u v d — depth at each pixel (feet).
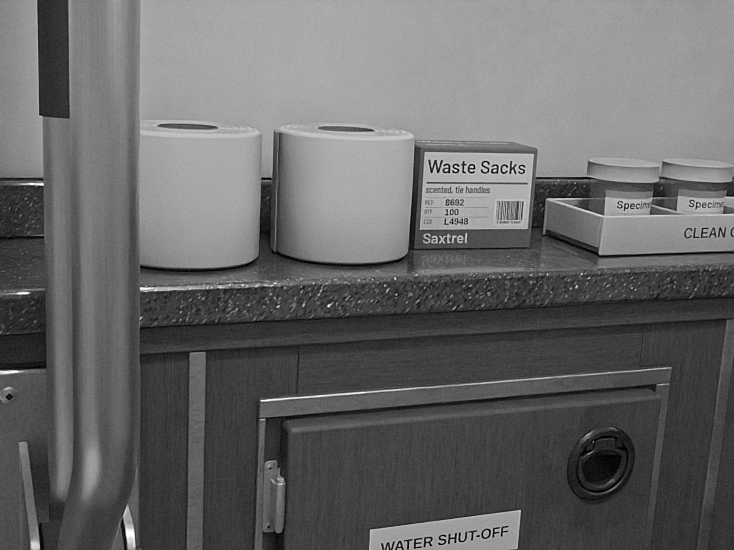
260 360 2.527
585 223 2.979
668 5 3.366
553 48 3.251
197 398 2.483
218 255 2.500
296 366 2.565
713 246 3.056
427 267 2.674
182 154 2.420
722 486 3.158
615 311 2.852
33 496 2.205
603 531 2.943
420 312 2.608
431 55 3.110
